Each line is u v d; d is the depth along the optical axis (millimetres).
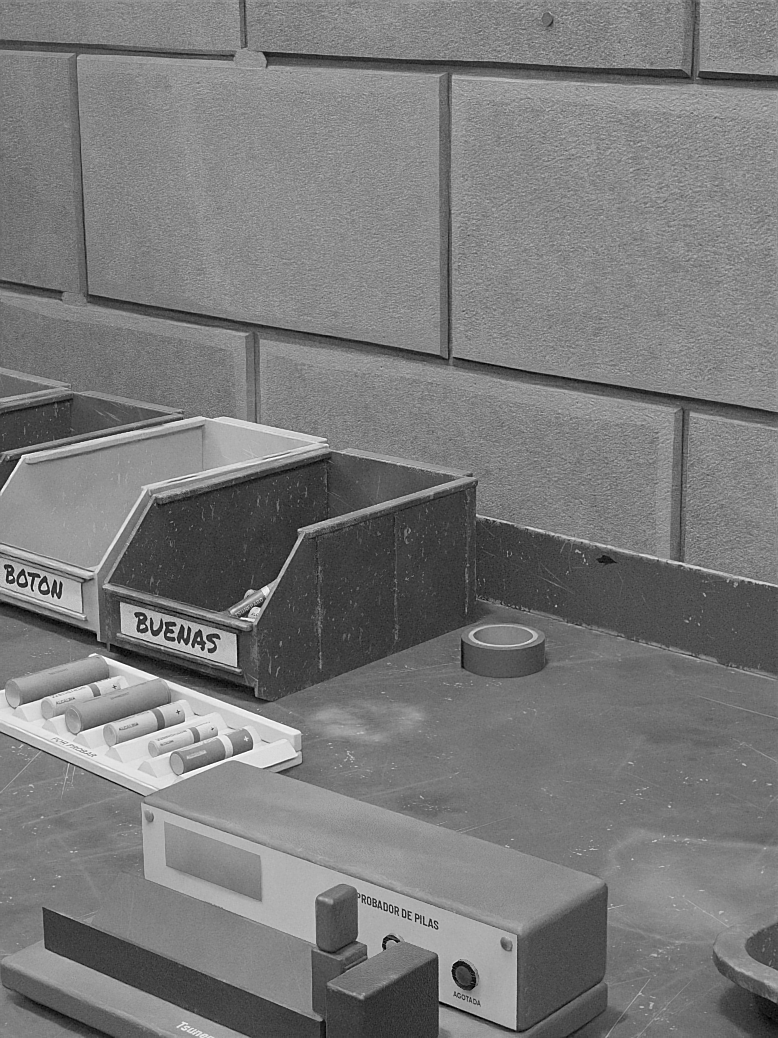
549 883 882
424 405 1495
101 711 1215
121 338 1713
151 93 1627
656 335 1338
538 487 1434
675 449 1349
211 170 1597
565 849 1077
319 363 1562
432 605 1393
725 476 1324
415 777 1171
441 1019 870
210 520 1411
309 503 1483
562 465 1416
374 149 1476
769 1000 896
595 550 1397
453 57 1410
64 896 1031
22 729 1226
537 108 1369
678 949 970
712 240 1295
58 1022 911
